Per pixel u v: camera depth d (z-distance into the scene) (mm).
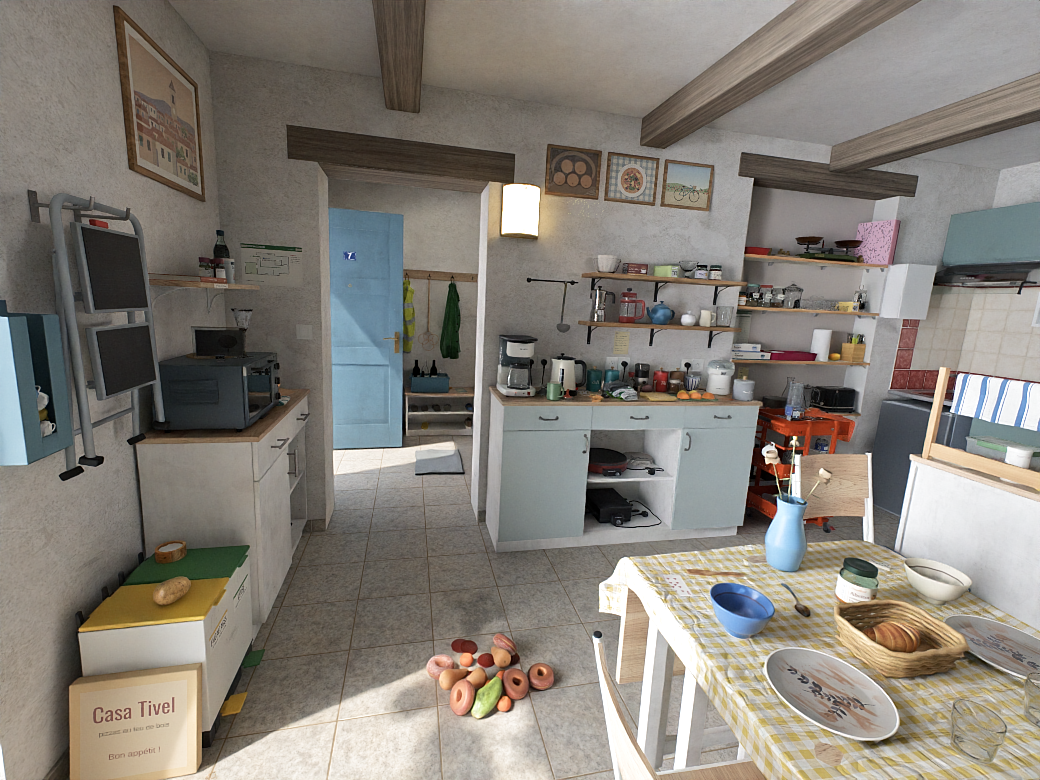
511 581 2475
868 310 3622
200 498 1804
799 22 1725
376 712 1667
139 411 1764
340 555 2638
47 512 1325
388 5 1642
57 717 1378
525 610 2250
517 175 2783
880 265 3462
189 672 1416
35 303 1275
